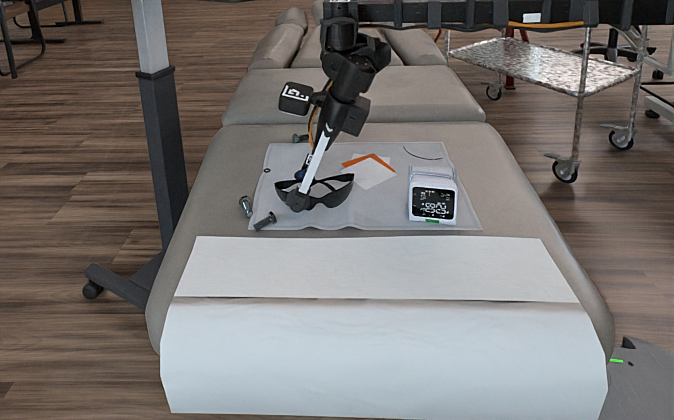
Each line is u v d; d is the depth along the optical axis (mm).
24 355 1168
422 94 1224
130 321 1243
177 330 569
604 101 2445
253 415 1001
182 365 557
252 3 5492
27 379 1108
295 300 592
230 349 554
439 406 558
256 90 1306
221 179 876
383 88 1274
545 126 2203
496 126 2225
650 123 2192
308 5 5234
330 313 572
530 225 715
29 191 1862
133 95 2817
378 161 906
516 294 587
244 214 768
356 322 563
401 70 1412
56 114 2590
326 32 646
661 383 889
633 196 1668
